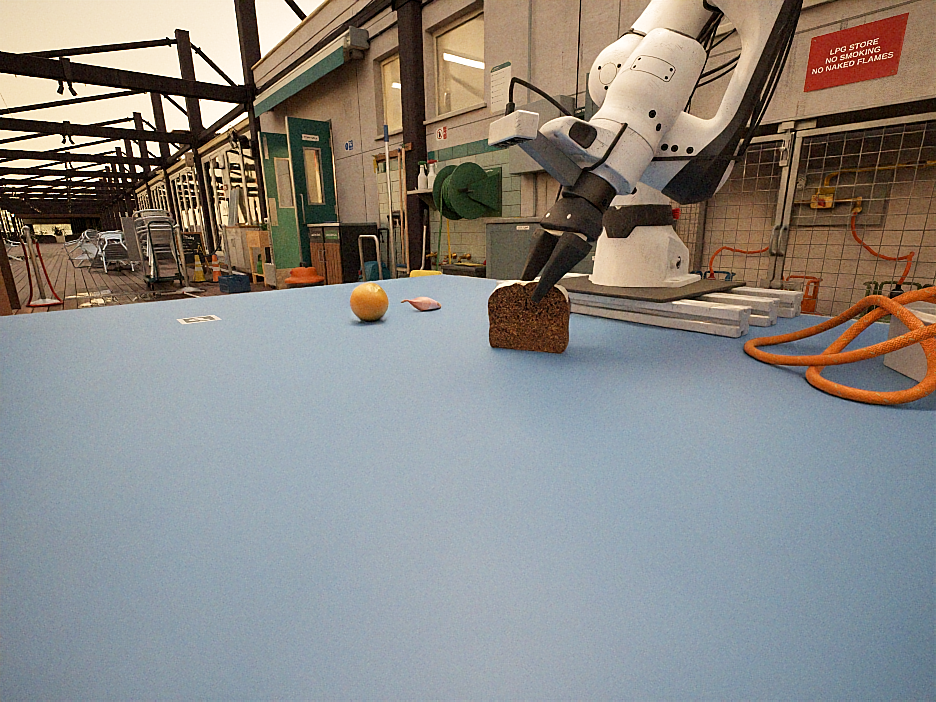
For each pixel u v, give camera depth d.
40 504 0.285
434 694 0.165
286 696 0.165
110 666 0.178
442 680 0.170
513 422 0.390
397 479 0.306
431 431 0.376
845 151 1.999
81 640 0.190
